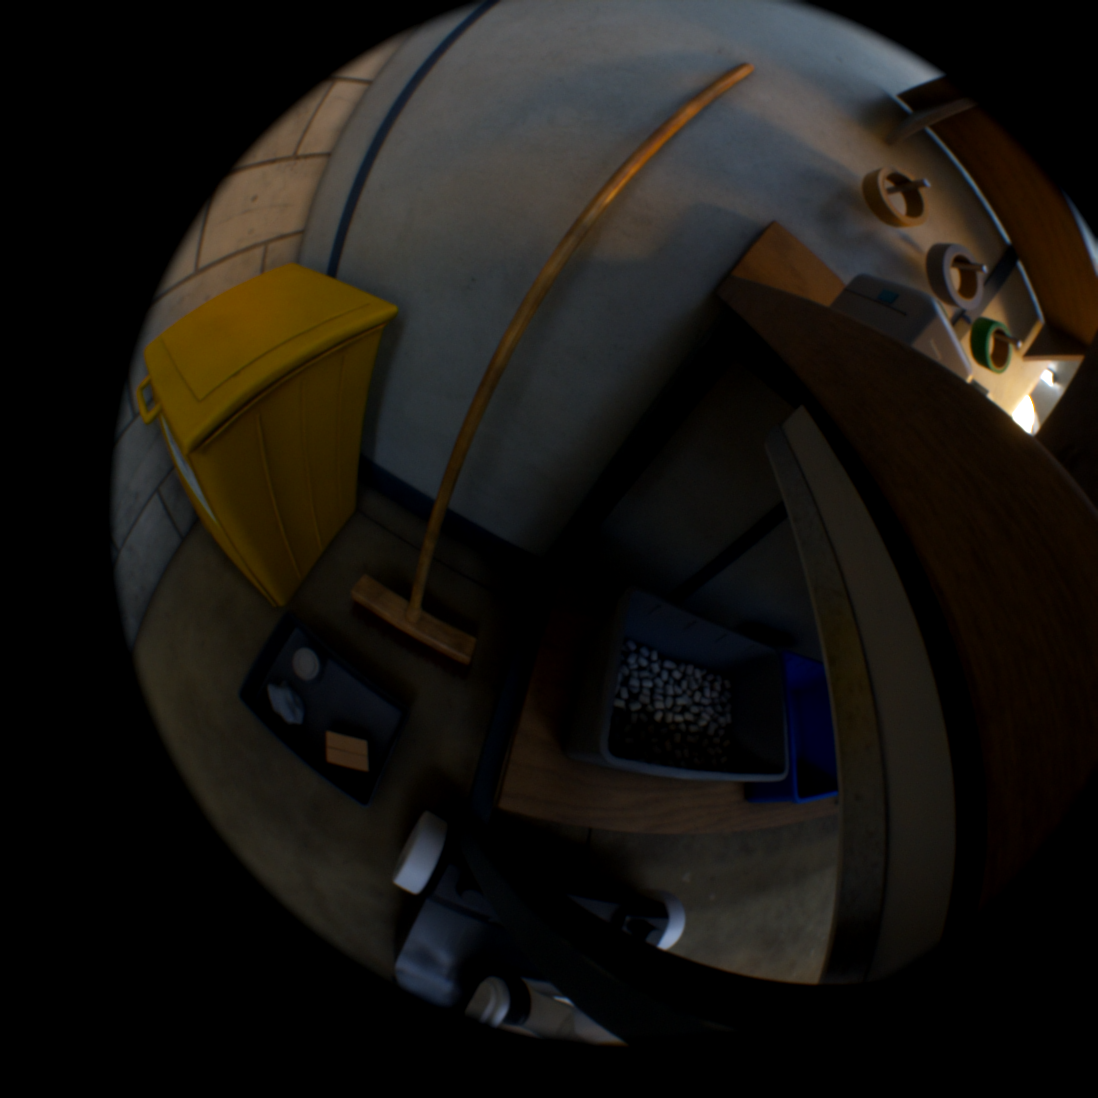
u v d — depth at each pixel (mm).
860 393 91
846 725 136
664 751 575
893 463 70
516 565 949
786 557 822
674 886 526
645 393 601
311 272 356
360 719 471
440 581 808
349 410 502
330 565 624
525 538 882
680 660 754
